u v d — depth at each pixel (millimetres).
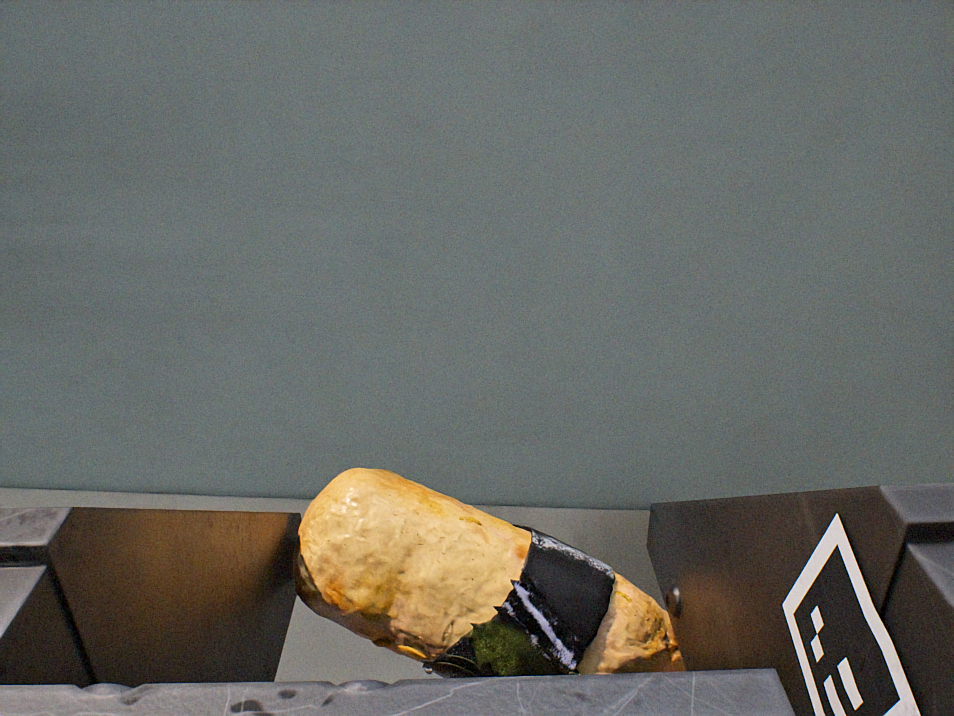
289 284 321
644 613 136
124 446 421
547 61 242
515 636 131
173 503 448
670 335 336
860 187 273
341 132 265
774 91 246
